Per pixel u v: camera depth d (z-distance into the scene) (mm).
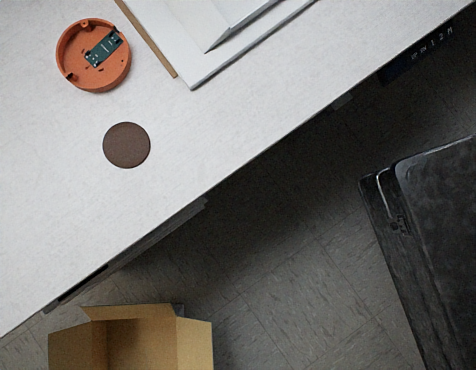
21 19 673
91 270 642
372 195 1295
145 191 652
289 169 1399
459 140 1072
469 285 1026
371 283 1370
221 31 629
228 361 1350
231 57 652
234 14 632
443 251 1033
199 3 633
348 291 1368
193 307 1364
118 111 661
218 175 654
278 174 1397
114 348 1333
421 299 1184
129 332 1341
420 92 1419
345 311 1363
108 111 661
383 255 1374
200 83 661
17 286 640
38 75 666
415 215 1039
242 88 664
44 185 652
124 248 645
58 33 671
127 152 648
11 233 647
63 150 657
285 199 1391
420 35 671
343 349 1354
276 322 1360
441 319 1106
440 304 1043
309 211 1388
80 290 938
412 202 1042
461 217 1039
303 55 669
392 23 673
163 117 661
